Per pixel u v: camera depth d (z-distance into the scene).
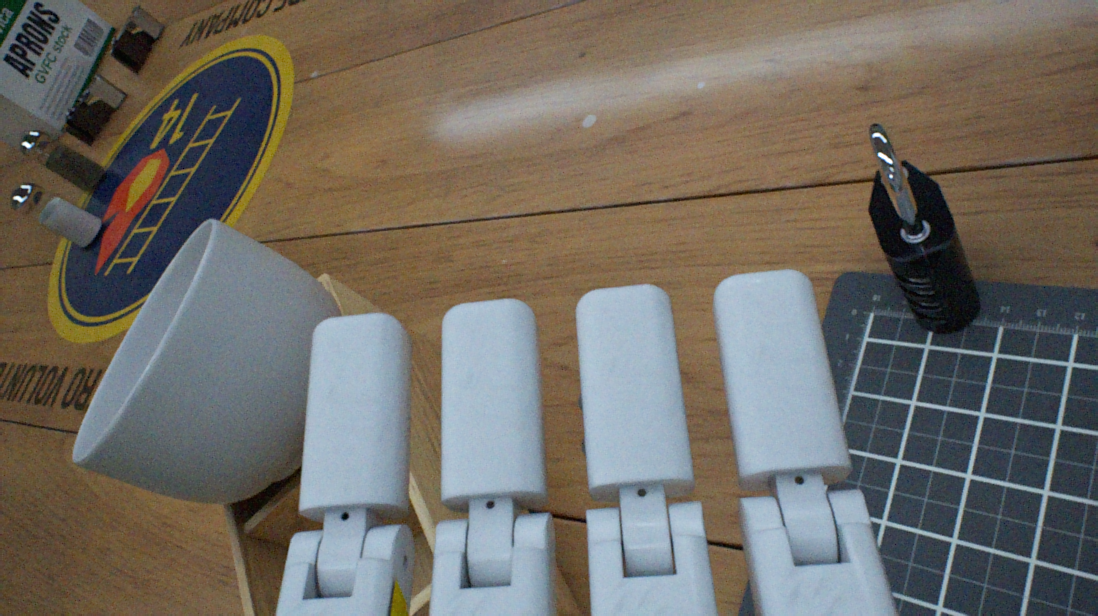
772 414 0.105
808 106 0.433
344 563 0.105
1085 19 0.369
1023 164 0.356
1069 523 0.284
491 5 0.656
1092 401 0.297
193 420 0.317
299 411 0.340
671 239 0.443
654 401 0.107
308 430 0.114
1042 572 0.282
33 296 0.912
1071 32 0.369
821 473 0.103
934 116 0.389
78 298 0.841
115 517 0.620
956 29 0.404
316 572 0.106
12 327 0.905
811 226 0.398
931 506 0.311
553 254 0.488
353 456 0.110
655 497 0.105
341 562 0.105
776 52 0.463
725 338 0.112
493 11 0.650
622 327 0.113
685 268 0.429
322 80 0.761
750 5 0.492
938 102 0.391
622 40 0.544
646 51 0.525
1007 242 0.343
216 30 0.973
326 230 0.639
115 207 0.897
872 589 0.092
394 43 0.716
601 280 0.458
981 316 0.332
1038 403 0.306
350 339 0.118
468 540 0.104
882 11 0.434
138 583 0.567
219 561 0.530
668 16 0.529
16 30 1.082
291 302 0.345
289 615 0.100
